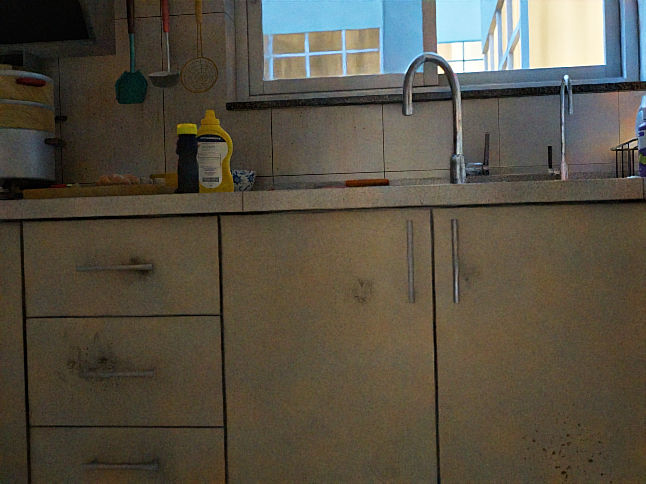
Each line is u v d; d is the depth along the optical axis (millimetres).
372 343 1575
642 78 2128
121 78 2183
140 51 2230
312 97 2277
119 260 1643
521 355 1537
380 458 1575
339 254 1582
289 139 2176
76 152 2259
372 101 2115
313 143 2167
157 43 2223
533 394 1534
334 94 2269
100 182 1719
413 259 1562
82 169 2257
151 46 2226
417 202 1536
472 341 1549
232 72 2265
